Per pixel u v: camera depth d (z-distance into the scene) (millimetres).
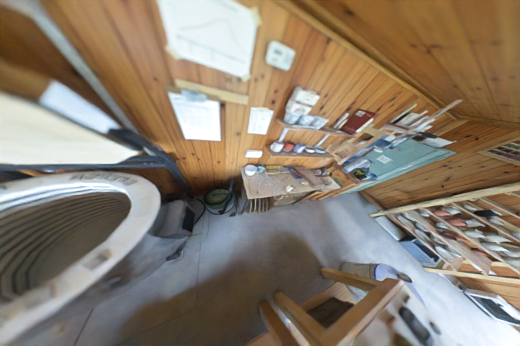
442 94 818
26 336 310
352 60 568
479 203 1300
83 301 382
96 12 314
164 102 531
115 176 652
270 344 657
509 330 1132
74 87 423
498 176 1205
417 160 1224
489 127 1236
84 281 360
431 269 1373
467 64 457
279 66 498
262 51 461
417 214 1575
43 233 644
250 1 356
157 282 835
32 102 224
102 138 373
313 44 480
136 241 463
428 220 1526
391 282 676
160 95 505
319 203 1889
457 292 1299
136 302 750
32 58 351
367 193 2298
